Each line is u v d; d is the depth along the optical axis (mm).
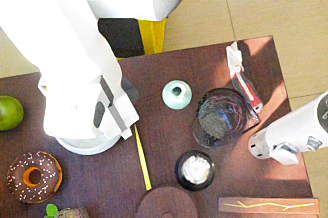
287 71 1497
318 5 1567
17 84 710
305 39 1530
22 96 705
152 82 709
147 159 673
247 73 711
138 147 664
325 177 1394
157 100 700
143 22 810
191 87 706
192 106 697
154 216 611
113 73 403
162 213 612
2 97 642
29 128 689
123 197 658
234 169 668
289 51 1518
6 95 705
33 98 703
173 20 1556
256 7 1567
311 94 1473
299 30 1540
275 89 703
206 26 1548
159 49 1307
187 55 721
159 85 707
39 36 307
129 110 476
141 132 686
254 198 636
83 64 359
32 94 705
